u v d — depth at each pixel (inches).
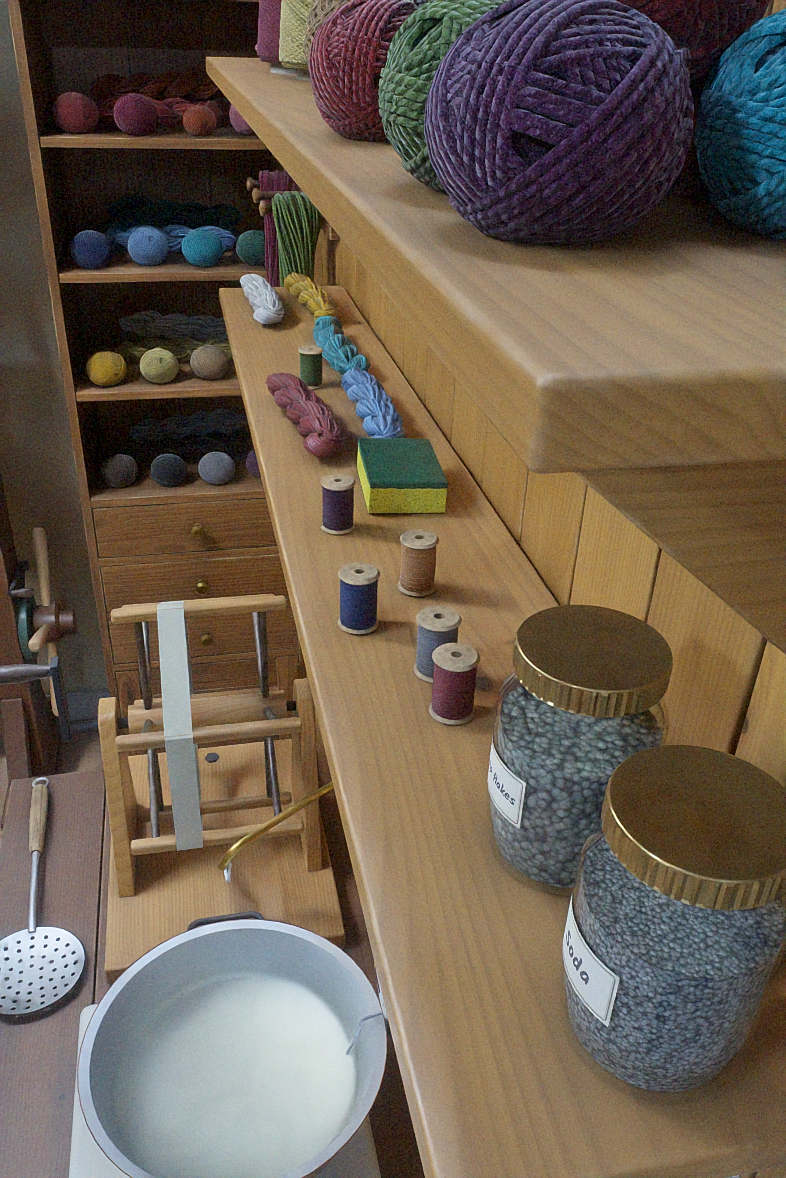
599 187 10.94
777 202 12.09
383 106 14.55
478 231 12.64
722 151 12.20
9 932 49.34
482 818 21.06
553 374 7.67
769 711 18.79
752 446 8.31
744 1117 15.48
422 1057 16.19
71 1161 37.23
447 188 11.92
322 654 26.21
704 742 21.36
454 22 13.54
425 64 13.77
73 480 97.53
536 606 28.73
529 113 10.65
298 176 20.29
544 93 10.53
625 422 7.92
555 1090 15.77
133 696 95.95
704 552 14.24
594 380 7.70
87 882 52.31
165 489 86.78
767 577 14.75
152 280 76.22
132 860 50.08
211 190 85.63
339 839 55.65
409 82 13.84
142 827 54.33
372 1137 38.45
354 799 21.43
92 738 109.38
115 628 91.53
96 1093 36.14
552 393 7.65
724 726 20.47
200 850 52.99
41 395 92.50
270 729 43.39
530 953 18.06
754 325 9.12
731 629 19.90
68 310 79.66
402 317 46.53
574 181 10.85
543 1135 15.13
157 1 77.60
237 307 56.18
